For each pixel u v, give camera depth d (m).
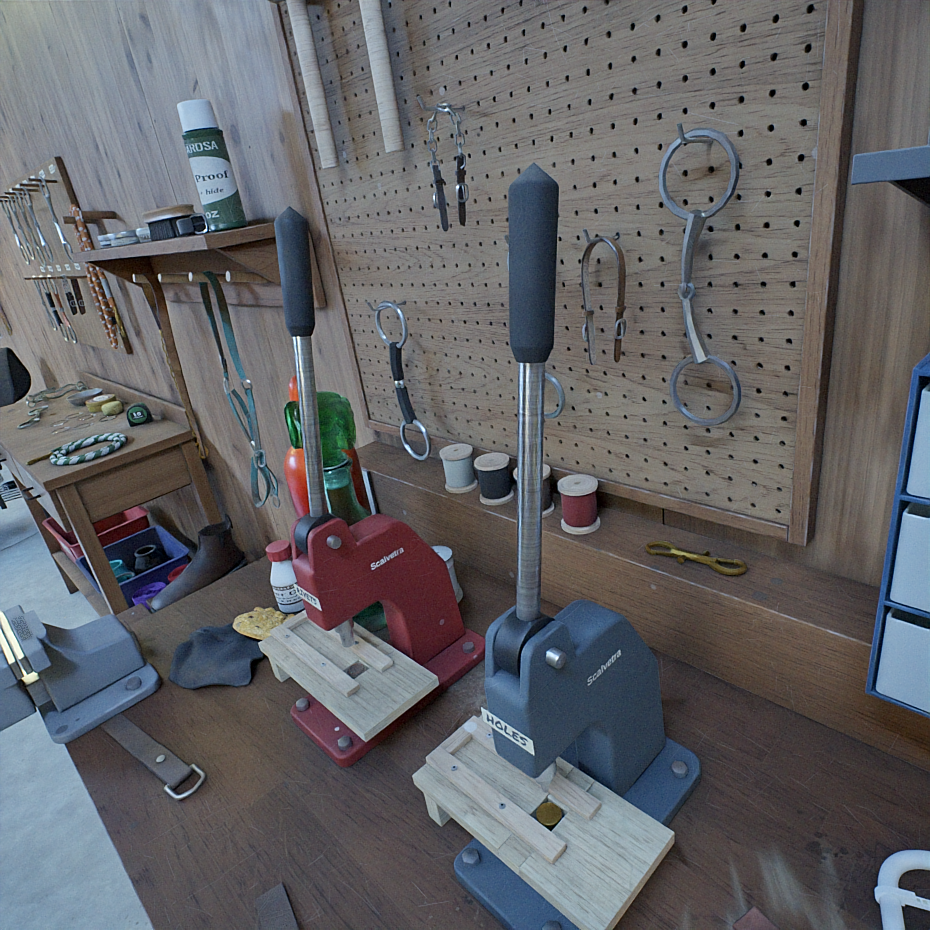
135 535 2.561
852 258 0.537
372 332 1.055
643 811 0.553
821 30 0.476
